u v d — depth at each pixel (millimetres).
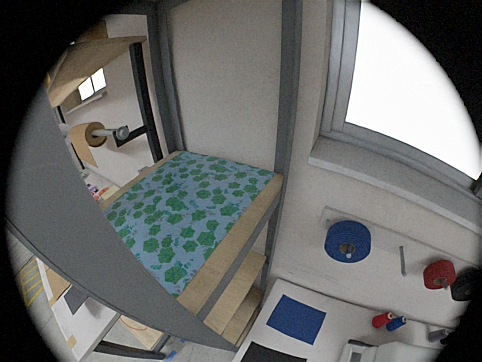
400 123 331
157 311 122
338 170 333
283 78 275
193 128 479
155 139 522
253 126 395
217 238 285
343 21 215
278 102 329
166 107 439
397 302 513
